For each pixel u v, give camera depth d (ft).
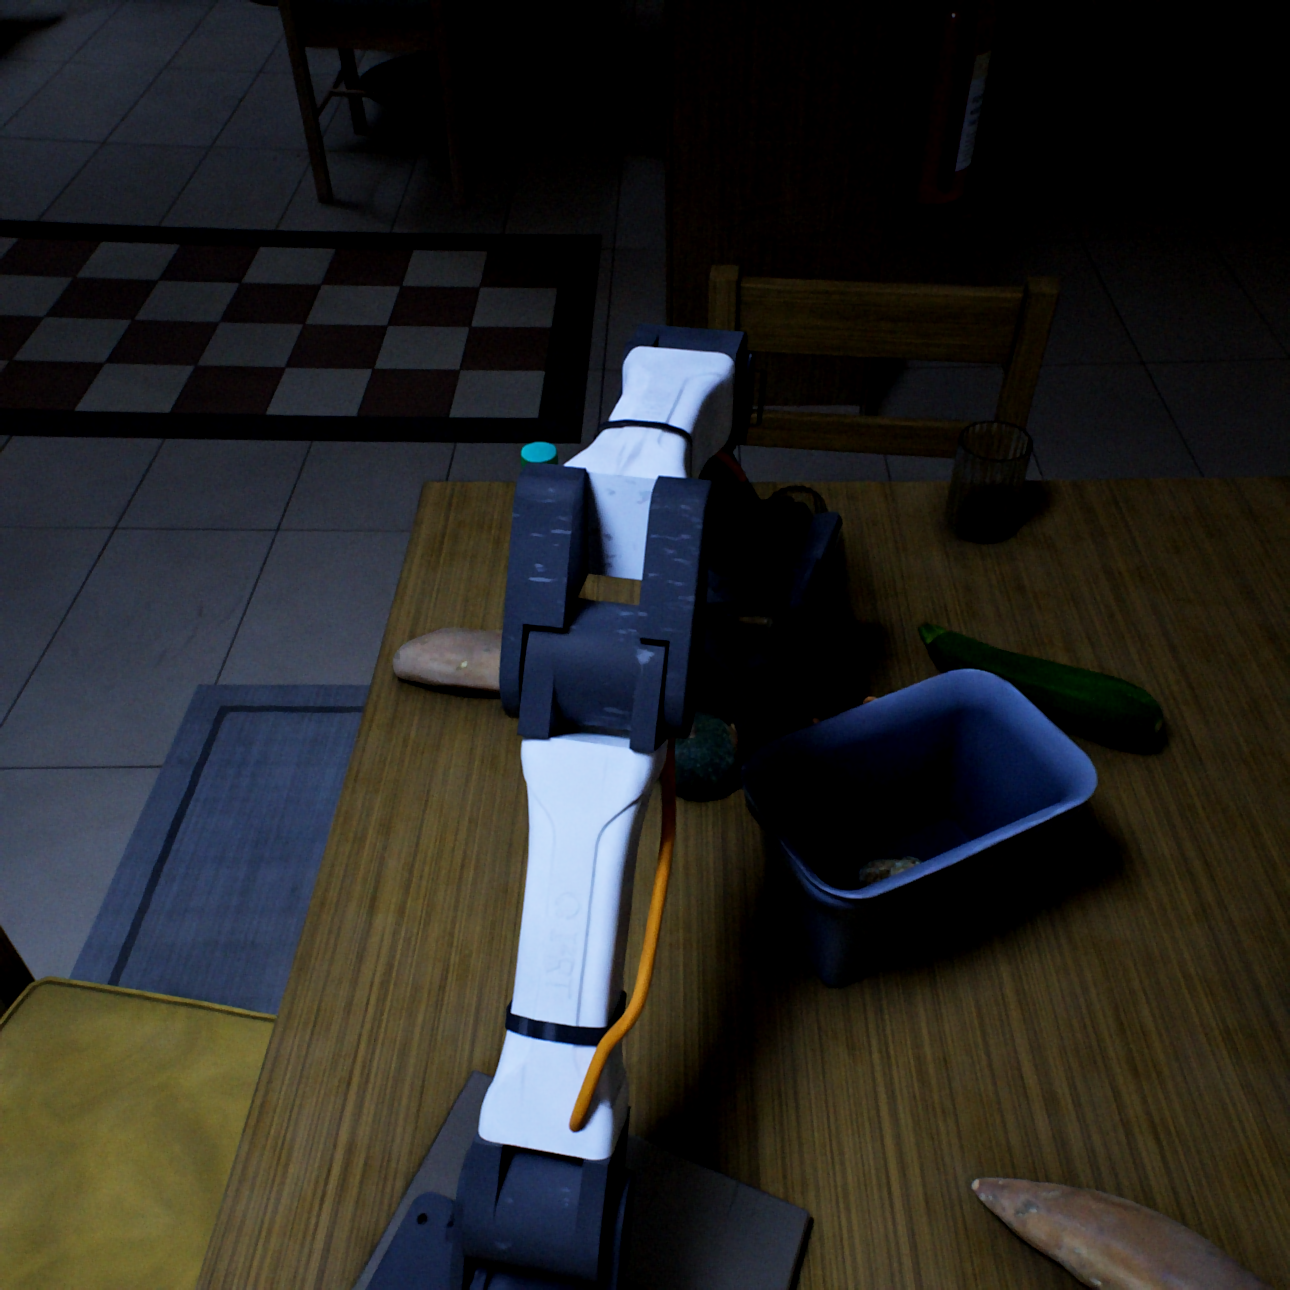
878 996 2.733
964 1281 2.325
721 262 7.786
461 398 9.214
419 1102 2.573
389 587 7.618
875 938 2.661
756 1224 2.354
